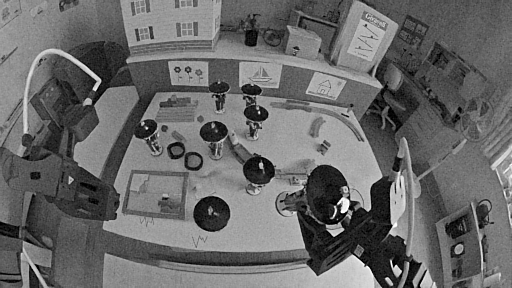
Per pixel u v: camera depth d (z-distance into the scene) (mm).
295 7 1725
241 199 558
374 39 668
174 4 505
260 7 1855
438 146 1296
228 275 400
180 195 522
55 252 517
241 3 1798
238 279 397
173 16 551
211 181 582
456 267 618
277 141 729
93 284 540
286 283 400
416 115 1381
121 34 1837
